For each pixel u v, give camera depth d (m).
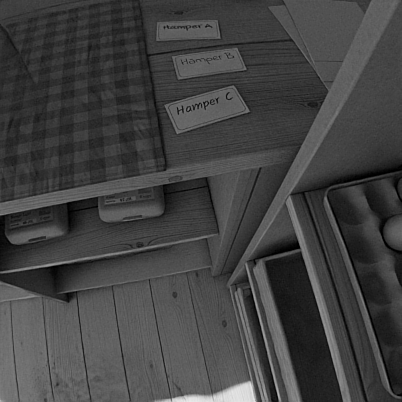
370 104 0.238
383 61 0.191
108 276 1.060
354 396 0.286
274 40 0.446
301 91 0.401
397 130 0.288
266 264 0.653
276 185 0.511
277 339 0.594
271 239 0.576
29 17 0.470
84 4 0.481
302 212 0.373
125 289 1.157
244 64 0.416
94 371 1.027
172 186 0.794
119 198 0.702
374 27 0.171
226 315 1.128
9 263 0.698
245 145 0.363
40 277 0.929
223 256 0.893
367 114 0.251
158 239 0.737
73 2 0.486
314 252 0.353
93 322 1.101
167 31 0.443
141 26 0.448
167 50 0.428
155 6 0.475
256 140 0.366
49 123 0.369
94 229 0.742
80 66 0.411
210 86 0.399
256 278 0.687
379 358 0.283
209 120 0.374
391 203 0.367
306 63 0.425
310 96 0.398
